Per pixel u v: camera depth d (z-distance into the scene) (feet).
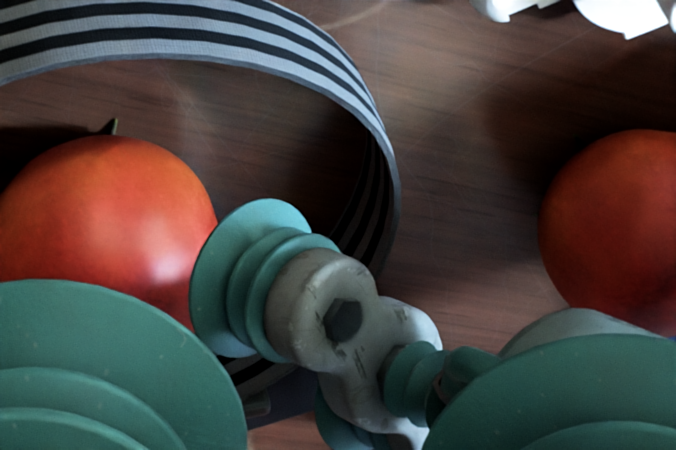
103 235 1.261
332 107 1.410
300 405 1.647
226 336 1.124
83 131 1.357
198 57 1.213
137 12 1.223
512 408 0.485
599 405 0.479
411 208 1.531
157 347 0.477
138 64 1.320
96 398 0.461
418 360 1.118
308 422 1.736
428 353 1.126
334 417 1.223
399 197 1.381
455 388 1.036
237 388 1.530
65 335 0.471
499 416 0.487
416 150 1.476
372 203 1.447
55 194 1.273
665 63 1.477
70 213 1.265
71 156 1.294
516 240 1.605
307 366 1.082
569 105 1.485
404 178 1.499
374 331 1.113
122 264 1.262
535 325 1.015
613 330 1.006
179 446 0.472
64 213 1.265
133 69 1.323
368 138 1.430
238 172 1.438
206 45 1.219
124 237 1.265
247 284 1.095
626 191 1.434
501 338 1.715
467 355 0.970
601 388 0.480
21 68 1.183
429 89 1.424
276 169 1.448
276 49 1.258
